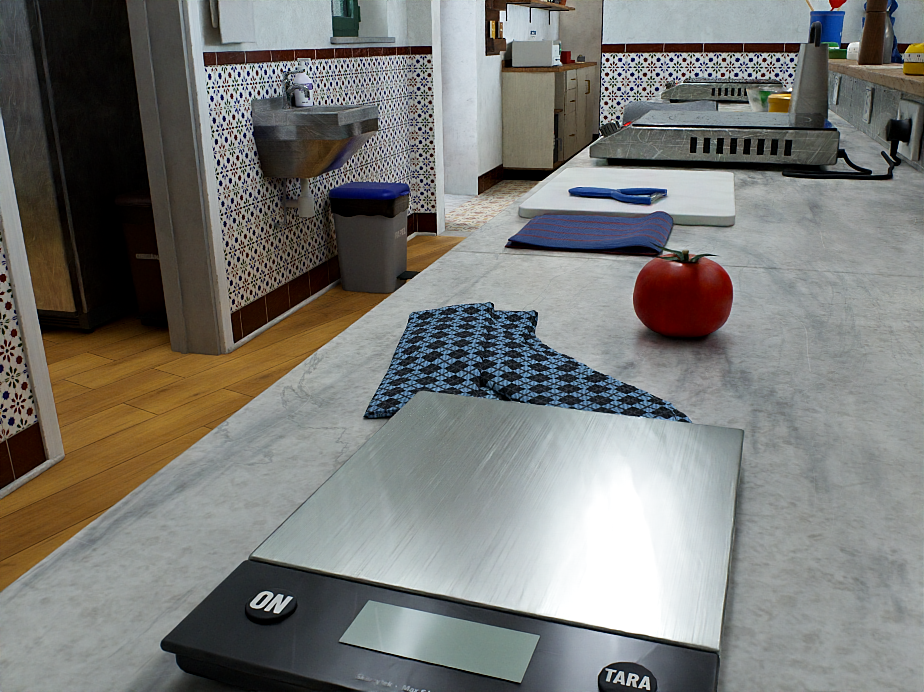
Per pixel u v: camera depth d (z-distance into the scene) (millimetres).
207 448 428
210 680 270
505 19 6852
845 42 4187
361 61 4203
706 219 916
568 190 1039
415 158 5006
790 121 1362
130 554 338
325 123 3193
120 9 3435
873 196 1083
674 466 366
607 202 992
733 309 634
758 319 611
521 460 374
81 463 2383
